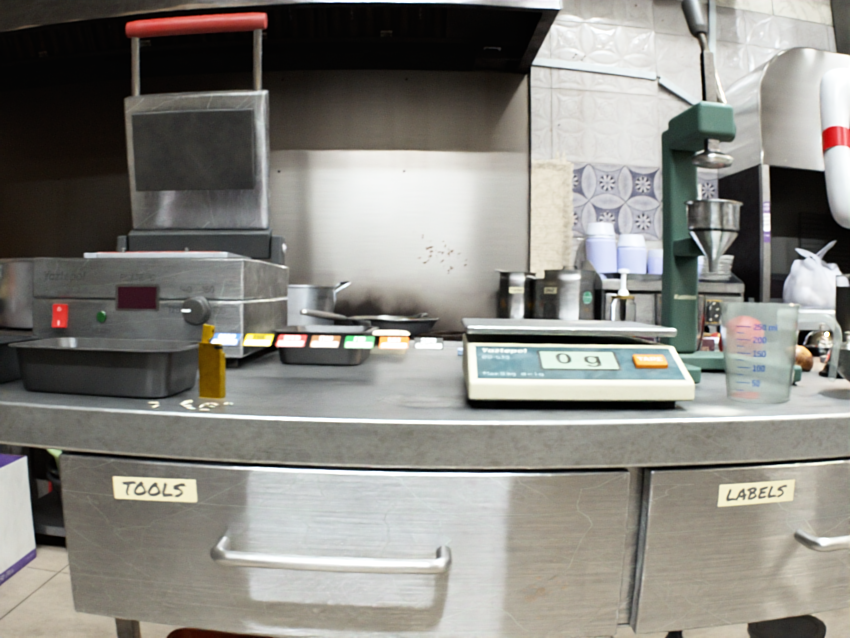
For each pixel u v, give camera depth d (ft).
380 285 9.993
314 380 2.802
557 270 8.541
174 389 2.260
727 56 9.967
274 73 9.871
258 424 1.985
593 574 2.020
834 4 9.739
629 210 9.889
